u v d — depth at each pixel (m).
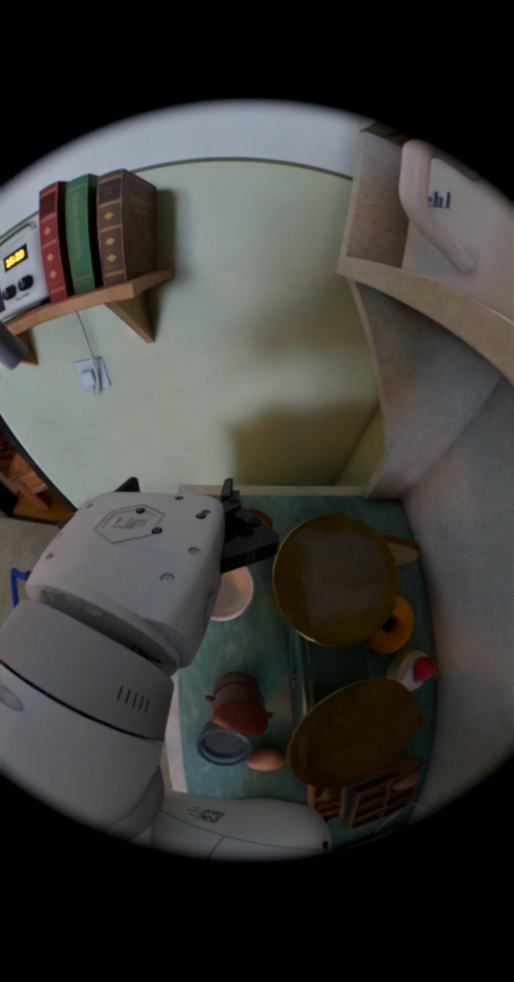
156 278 0.237
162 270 0.267
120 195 0.090
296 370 0.494
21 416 0.511
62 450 0.666
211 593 0.110
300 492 0.455
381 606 0.226
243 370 0.493
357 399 0.557
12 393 0.434
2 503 1.089
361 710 0.151
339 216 0.199
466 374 0.196
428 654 0.263
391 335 0.178
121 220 0.123
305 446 0.710
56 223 0.086
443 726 0.144
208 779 0.137
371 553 0.266
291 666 0.251
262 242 0.260
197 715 0.216
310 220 0.216
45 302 0.205
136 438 0.653
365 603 0.229
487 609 0.190
